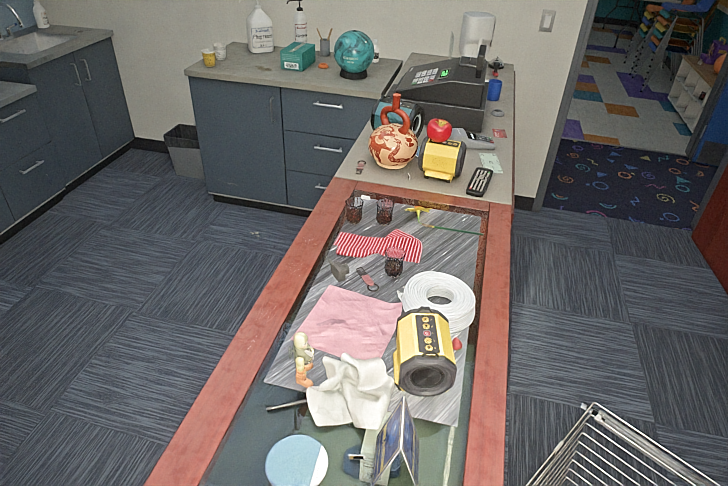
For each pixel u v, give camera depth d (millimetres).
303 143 2821
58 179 3101
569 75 2819
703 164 4081
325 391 995
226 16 3105
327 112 2677
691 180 3841
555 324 2520
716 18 5129
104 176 3516
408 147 1710
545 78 2872
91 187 3391
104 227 3026
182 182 3490
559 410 2107
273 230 3073
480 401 1003
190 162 3460
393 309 1200
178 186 3445
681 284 2814
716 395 2194
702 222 3065
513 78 2653
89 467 1816
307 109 2694
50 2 3327
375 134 1733
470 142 1913
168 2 3139
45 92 2908
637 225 3289
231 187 3122
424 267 1339
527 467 1894
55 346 2267
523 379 2234
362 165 1777
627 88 5551
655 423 2069
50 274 2661
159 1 3149
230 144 2940
